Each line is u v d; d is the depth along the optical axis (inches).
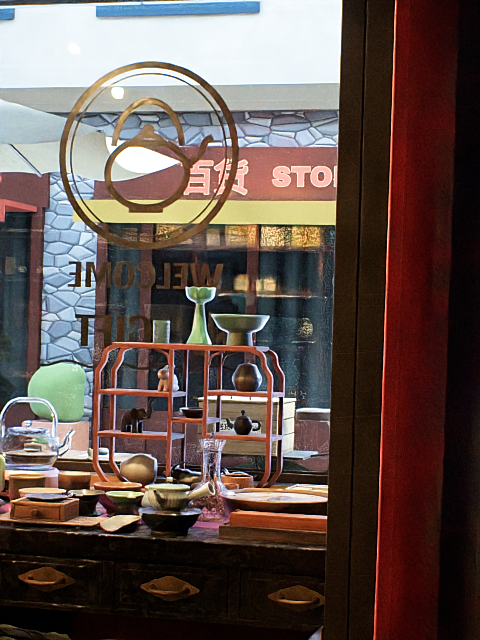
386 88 47.15
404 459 8.66
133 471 128.10
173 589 108.29
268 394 123.93
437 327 9.31
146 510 111.92
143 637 133.45
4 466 124.18
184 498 110.70
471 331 12.72
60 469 138.91
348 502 47.26
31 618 122.26
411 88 8.60
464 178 12.45
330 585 47.36
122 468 128.83
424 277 8.94
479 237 12.89
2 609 116.31
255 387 126.06
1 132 217.63
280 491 119.19
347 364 47.34
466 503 12.71
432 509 9.34
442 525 12.13
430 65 8.93
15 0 149.16
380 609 8.35
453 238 12.22
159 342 128.82
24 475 125.13
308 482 132.80
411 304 8.70
